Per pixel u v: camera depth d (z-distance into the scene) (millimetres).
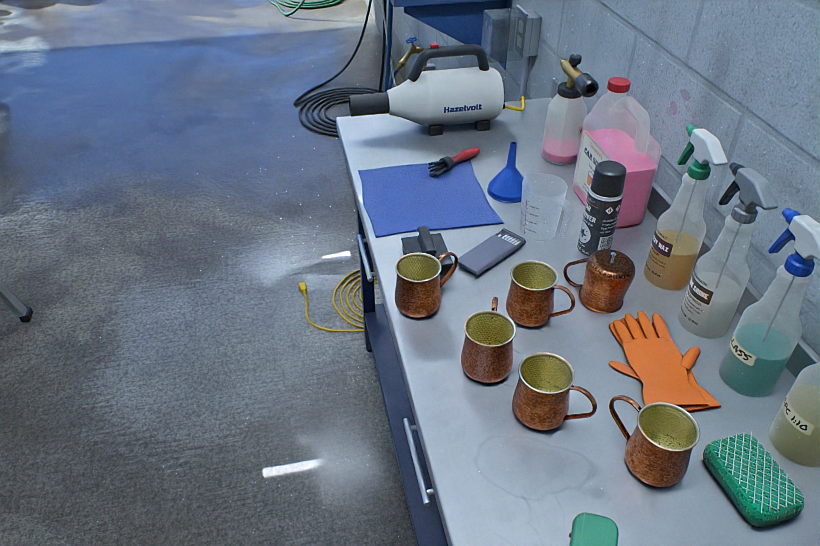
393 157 1677
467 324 1075
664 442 992
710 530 894
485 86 1709
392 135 1769
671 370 1100
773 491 895
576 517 836
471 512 914
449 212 1481
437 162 1576
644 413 944
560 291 1276
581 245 1352
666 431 978
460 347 1160
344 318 2517
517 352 1150
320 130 3686
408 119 1749
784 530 894
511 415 1044
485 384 1094
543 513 913
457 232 1426
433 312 1214
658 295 1267
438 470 966
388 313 1238
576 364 1129
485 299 1258
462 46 1680
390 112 1728
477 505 923
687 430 938
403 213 1478
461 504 924
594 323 1207
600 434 1016
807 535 889
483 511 916
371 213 1476
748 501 889
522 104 1877
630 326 1183
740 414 1046
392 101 1709
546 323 1207
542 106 1907
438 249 1316
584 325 1203
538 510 917
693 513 914
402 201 1516
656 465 912
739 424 1031
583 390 953
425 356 1143
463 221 1452
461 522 903
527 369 1032
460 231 1429
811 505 923
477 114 1740
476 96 1709
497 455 986
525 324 1187
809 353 1067
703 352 1151
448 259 1291
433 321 1211
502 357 1057
